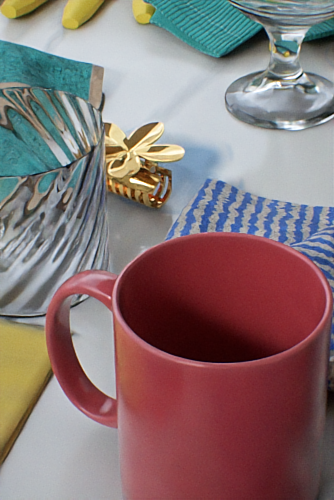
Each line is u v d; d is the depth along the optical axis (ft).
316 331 1.549
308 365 1.555
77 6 2.903
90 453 1.841
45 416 1.903
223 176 2.408
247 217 2.201
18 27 2.899
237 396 1.527
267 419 1.559
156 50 2.806
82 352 2.016
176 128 2.546
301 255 1.670
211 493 1.618
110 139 2.337
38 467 1.821
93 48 2.816
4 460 1.832
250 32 2.767
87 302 2.114
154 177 2.279
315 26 2.778
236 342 1.809
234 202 2.248
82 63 2.660
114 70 2.736
